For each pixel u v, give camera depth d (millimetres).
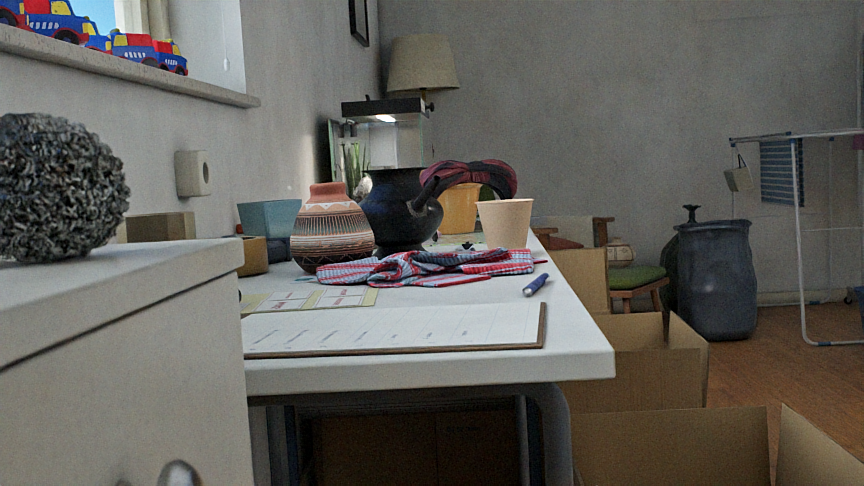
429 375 715
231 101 2132
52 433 348
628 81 5529
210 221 1995
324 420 2663
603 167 5581
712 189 5555
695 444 1568
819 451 1380
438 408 2636
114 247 588
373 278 1152
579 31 5521
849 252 5540
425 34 5234
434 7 5558
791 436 1498
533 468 2183
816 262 5556
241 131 2292
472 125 5604
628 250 4527
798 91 5478
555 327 811
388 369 717
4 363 309
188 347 507
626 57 5518
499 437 2621
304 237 1321
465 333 783
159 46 1846
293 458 2406
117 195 504
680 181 5561
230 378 583
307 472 2767
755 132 5512
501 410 2625
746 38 5469
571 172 5594
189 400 504
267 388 723
